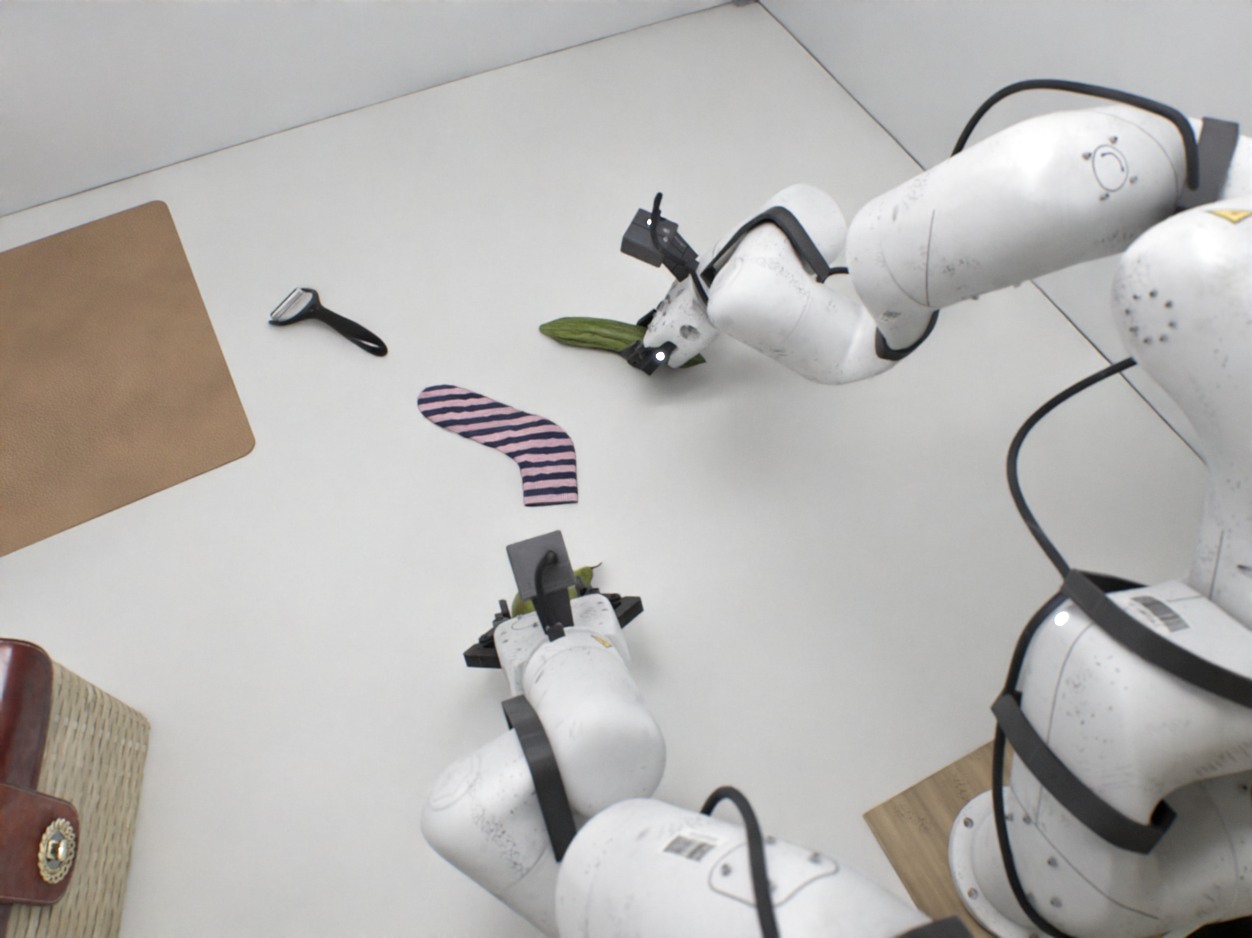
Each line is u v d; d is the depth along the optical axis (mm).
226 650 806
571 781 496
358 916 694
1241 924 1275
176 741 763
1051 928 465
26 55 959
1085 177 430
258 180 1128
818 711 783
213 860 714
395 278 1043
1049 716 428
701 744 767
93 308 1012
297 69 1118
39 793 586
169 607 827
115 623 818
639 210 812
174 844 720
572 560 857
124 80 1030
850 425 941
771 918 278
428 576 846
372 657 804
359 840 724
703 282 793
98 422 930
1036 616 446
